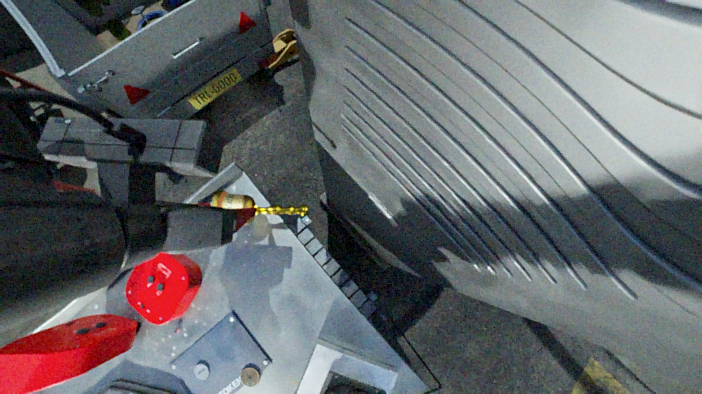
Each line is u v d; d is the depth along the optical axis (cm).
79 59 71.3
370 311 76.7
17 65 136.9
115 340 24.3
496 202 14.5
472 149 13.3
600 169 7.4
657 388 91.1
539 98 7.6
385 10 10.6
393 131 19.3
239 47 94.5
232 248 33.7
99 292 30.3
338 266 80.7
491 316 99.9
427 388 28.8
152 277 28.1
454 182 16.6
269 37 102.5
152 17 110.0
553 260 12.5
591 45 5.3
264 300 31.8
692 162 5.5
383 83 15.3
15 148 6.5
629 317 10.3
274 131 123.9
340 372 27.8
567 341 95.9
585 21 5.1
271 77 134.7
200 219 13.9
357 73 17.5
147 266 28.9
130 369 27.8
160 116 91.7
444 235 24.8
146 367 28.1
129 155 10.0
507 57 7.6
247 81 133.6
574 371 91.9
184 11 65.8
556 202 10.3
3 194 5.9
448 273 34.1
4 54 138.7
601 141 6.6
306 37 19.4
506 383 90.7
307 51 21.2
